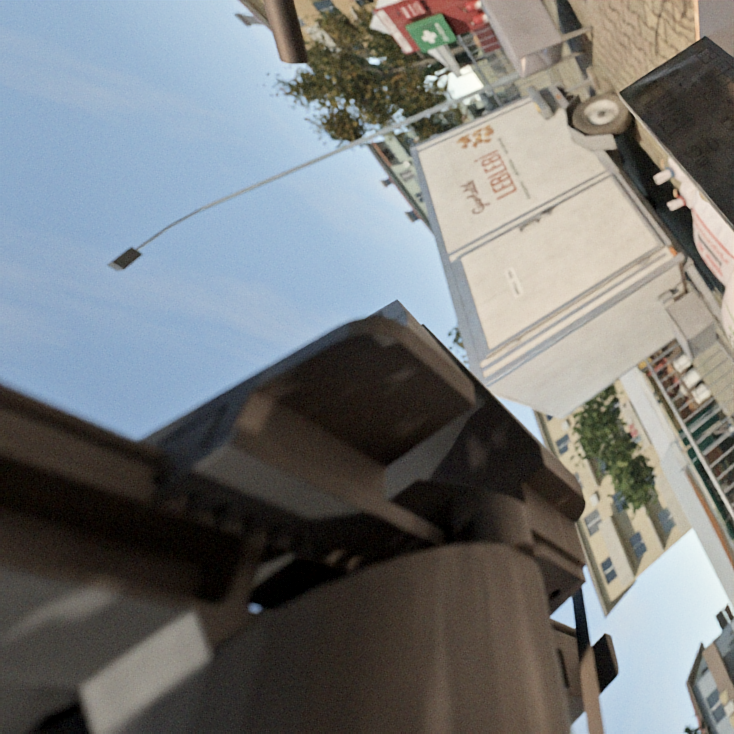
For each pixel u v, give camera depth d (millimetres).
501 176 3398
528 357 2420
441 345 129
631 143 4397
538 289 2676
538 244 2902
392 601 50
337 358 62
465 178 3423
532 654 55
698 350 3197
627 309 2790
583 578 95
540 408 3074
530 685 51
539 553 84
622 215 2995
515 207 3170
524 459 96
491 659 50
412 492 77
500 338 2489
